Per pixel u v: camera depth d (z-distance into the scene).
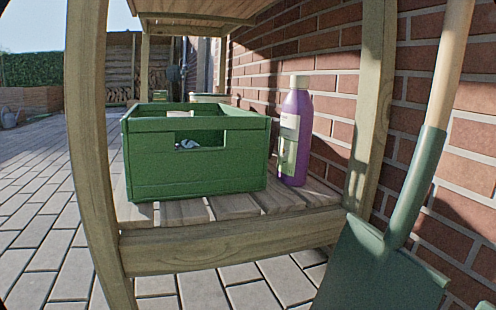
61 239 0.624
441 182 0.367
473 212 0.303
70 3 0.224
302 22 0.752
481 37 0.275
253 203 0.500
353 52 0.555
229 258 0.427
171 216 0.427
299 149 0.570
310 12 0.705
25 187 0.917
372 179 0.480
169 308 0.466
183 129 0.449
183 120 0.445
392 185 0.473
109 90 4.836
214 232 0.421
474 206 0.302
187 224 0.432
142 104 0.755
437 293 0.210
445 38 0.230
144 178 0.448
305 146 0.571
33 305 0.385
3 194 0.819
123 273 0.361
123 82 5.298
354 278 0.320
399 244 0.270
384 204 0.501
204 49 2.952
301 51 0.779
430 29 0.350
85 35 0.244
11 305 0.368
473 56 0.288
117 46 5.048
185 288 0.533
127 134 0.414
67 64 0.246
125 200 0.467
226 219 0.461
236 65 1.446
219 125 0.474
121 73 5.255
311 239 0.485
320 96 0.703
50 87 4.000
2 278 0.427
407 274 0.246
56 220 0.725
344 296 0.328
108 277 0.340
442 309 0.340
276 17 0.924
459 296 0.311
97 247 0.321
